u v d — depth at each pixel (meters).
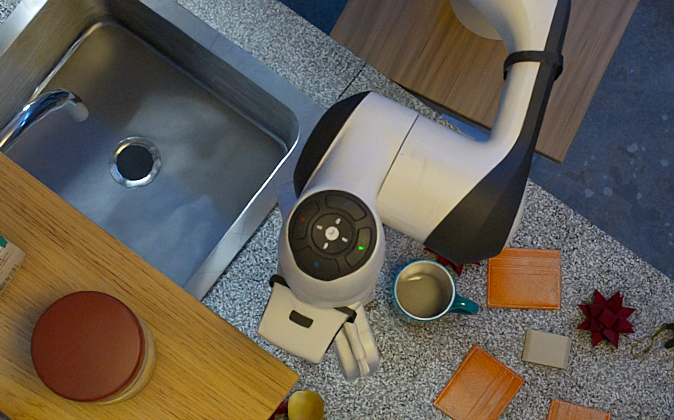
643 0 2.768
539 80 1.061
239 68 1.777
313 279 0.996
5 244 1.175
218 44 1.783
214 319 1.243
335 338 1.173
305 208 0.989
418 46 1.860
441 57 1.858
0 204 1.261
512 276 1.726
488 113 1.843
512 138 1.050
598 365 1.710
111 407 1.226
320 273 0.990
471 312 1.666
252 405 1.228
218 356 1.236
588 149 2.703
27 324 1.239
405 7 1.871
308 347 1.122
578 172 2.693
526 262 1.730
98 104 1.937
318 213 0.987
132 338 1.120
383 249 1.020
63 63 1.948
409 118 1.048
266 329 1.125
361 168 1.011
